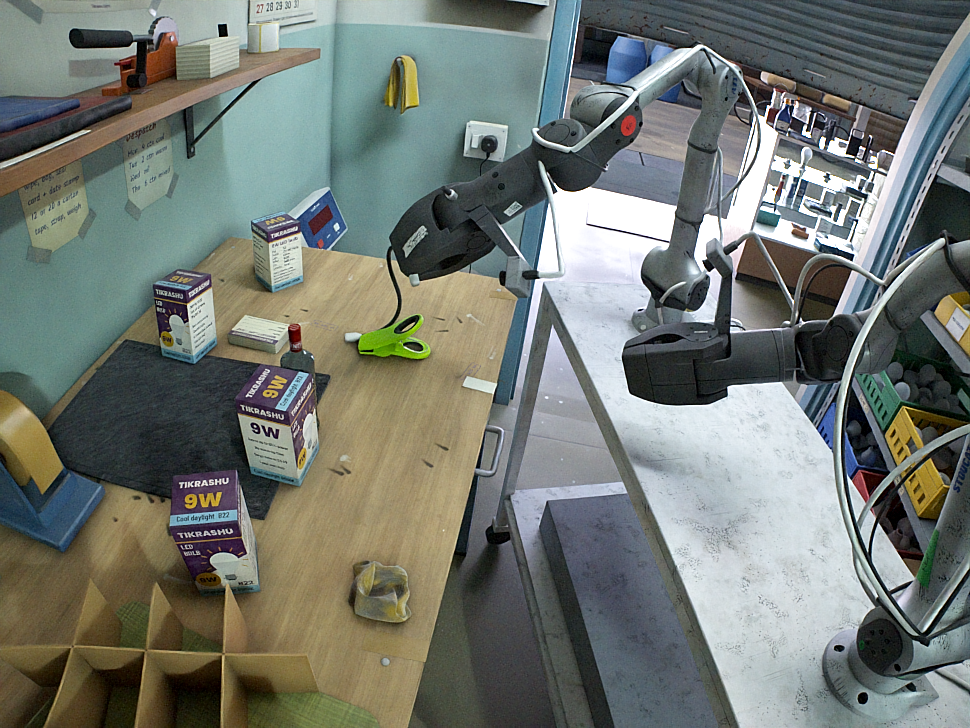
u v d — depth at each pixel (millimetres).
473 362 876
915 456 384
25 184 376
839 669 482
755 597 578
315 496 646
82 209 686
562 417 2013
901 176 1328
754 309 2829
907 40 2781
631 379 710
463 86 1417
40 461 494
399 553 599
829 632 536
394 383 819
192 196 974
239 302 943
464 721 1153
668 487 708
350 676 481
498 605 1414
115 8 622
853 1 2728
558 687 1036
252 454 630
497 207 666
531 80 1377
